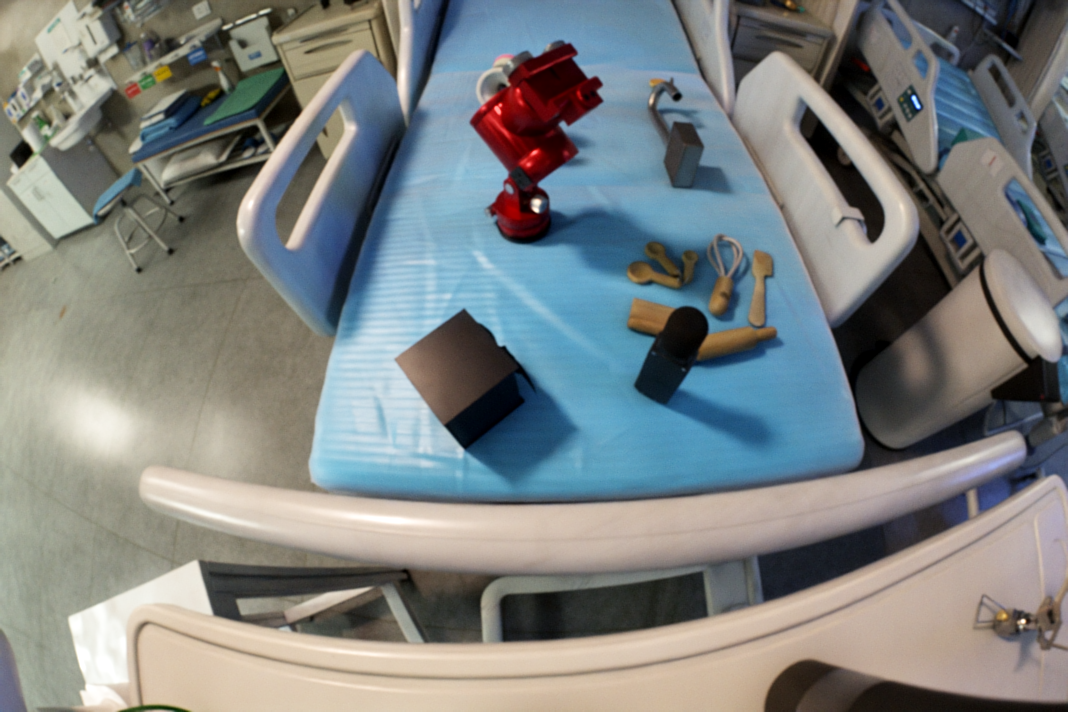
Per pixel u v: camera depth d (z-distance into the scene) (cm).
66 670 49.7
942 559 17.5
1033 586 13.5
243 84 162.5
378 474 49.3
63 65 101.8
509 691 16.6
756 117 84.4
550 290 63.3
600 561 19.4
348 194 71.6
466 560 19.9
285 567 47.7
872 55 118.4
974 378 66.5
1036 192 58.0
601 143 83.2
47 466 98.4
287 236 160.2
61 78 108.2
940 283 141.6
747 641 17.3
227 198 180.6
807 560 92.1
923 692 7.2
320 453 50.7
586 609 90.6
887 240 48.1
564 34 109.5
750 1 115.0
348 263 73.2
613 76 101.2
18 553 69.8
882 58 113.0
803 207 71.0
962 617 14.6
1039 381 47.2
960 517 89.3
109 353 131.6
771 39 125.3
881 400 101.0
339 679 16.4
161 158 178.3
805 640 16.7
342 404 54.4
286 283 53.9
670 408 53.2
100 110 135.2
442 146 84.5
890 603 16.7
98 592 76.0
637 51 107.1
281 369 126.8
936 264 146.9
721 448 50.0
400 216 73.2
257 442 113.2
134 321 140.6
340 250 69.8
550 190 75.6
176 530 95.3
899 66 104.9
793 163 72.2
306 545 20.7
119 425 113.3
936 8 110.0
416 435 52.0
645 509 20.7
